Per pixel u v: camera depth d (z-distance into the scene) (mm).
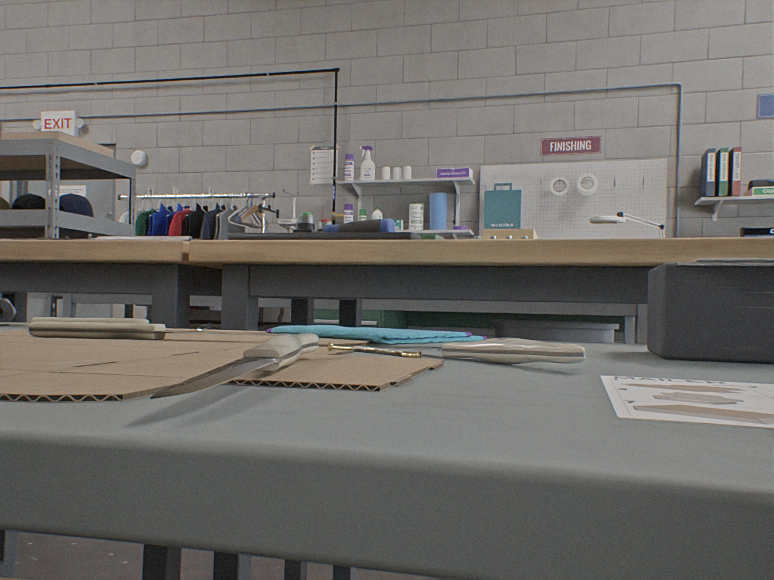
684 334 554
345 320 1517
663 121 4807
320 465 187
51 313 3180
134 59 5879
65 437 208
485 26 5130
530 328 2939
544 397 305
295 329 746
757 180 4469
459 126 5165
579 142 4941
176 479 197
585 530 169
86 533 205
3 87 6127
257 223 5406
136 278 1052
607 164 4866
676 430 231
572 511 170
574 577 169
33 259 1046
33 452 209
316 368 383
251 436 203
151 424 221
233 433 207
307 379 327
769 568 159
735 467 180
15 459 211
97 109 5962
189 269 1063
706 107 4741
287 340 381
